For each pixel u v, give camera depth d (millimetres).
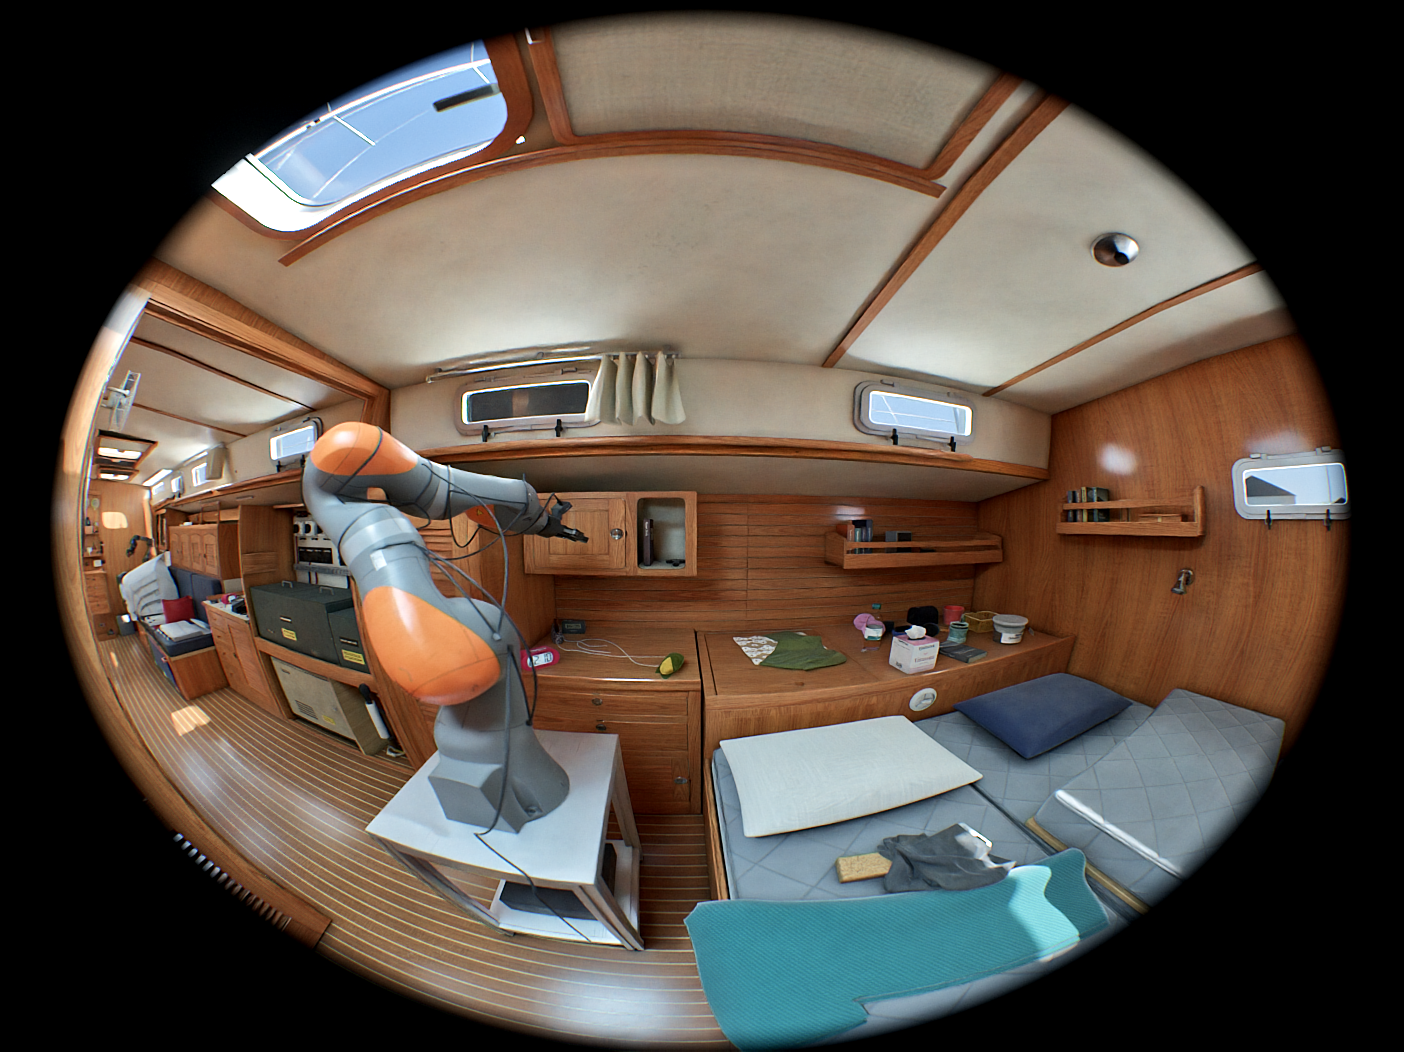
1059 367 660
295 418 863
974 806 406
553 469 1153
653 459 1091
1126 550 714
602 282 563
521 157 171
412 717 886
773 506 1552
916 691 864
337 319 434
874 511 1576
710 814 599
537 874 232
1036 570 1182
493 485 670
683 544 1527
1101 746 401
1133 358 437
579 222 368
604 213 353
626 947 242
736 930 191
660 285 589
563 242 417
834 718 852
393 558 378
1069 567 994
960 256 373
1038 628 1121
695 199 331
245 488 907
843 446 995
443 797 302
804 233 406
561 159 194
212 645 765
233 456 849
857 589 1580
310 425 865
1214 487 324
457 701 345
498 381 906
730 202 338
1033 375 759
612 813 929
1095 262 209
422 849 210
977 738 673
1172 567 504
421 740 886
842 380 981
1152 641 532
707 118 136
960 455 1017
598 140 167
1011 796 392
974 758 586
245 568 832
